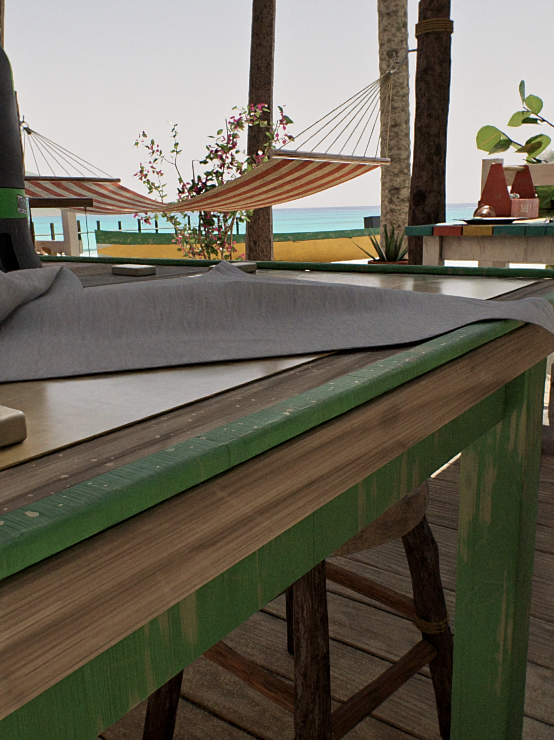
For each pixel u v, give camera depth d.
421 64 2.430
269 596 0.311
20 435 0.205
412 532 0.967
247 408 0.241
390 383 0.252
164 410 0.236
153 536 0.160
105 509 0.148
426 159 2.467
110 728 1.106
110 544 0.150
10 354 0.327
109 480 0.157
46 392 0.265
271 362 0.305
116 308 0.371
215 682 1.206
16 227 0.716
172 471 0.164
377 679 0.935
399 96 4.670
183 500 0.168
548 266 4.118
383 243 4.976
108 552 0.149
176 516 0.166
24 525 0.135
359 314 0.415
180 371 0.293
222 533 0.181
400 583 1.505
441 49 2.395
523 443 0.567
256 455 0.195
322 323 0.389
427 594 0.986
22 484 0.179
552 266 4.037
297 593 0.821
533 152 3.934
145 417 0.229
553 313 0.399
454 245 2.142
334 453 0.225
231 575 0.286
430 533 0.983
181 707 1.149
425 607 0.992
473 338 0.318
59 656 0.142
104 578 0.149
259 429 0.192
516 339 0.371
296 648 0.828
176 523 0.166
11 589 0.131
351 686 1.188
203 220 5.808
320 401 0.217
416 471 0.431
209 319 0.378
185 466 0.168
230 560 0.186
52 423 0.225
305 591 0.814
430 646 1.004
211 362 0.309
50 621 0.139
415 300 0.442
